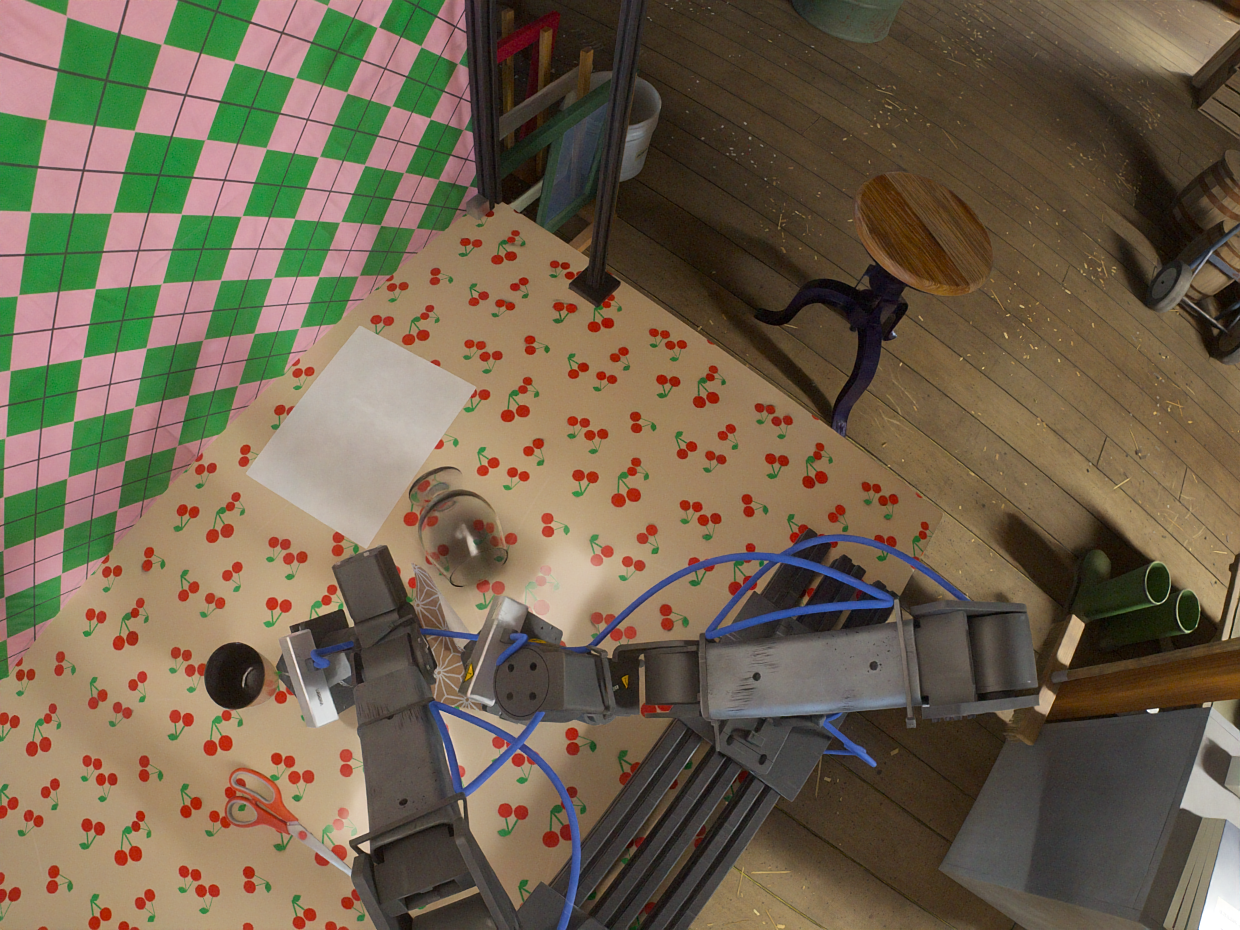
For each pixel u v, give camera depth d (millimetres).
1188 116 3252
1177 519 2086
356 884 359
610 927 692
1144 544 2026
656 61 2588
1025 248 2466
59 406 601
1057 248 2502
